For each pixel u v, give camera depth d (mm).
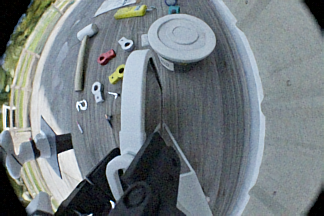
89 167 274
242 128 178
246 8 95
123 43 267
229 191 188
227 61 209
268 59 117
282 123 102
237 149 192
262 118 153
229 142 232
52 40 1379
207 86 274
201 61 277
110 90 282
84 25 1276
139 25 290
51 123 1199
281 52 77
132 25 291
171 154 51
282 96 96
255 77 157
